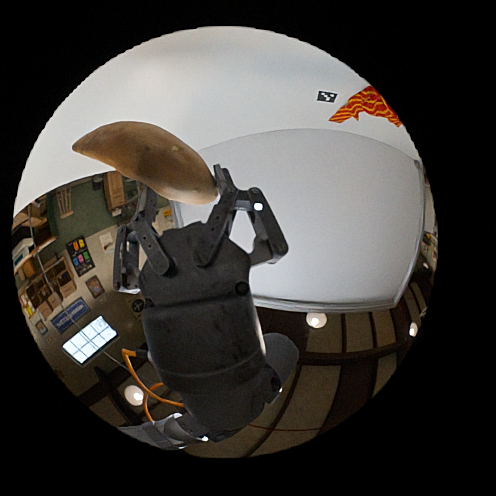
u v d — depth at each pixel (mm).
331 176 343
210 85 125
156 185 95
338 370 1151
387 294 289
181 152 88
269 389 53
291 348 92
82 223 1658
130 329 2582
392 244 245
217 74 94
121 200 2067
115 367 1696
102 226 2121
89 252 1840
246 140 435
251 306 65
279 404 1035
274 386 57
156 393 1366
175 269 79
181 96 143
